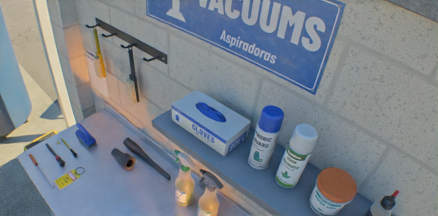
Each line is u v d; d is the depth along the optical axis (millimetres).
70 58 1622
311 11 649
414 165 627
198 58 1007
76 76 1717
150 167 1468
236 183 805
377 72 605
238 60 886
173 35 1040
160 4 1005
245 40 828
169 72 1162
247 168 843
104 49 1466
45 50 2166
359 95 662
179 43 1038
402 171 658
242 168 842
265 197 768
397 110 607
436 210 622
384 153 677
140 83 1363
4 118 2514
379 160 695
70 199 1279
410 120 592
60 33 1547
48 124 2902
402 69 560
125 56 1347
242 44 843
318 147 823
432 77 518
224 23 851
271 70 815
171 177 1429
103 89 1702
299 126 698
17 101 2605
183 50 1041
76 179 1369
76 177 1378
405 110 592
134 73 1291
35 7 1919
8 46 2372
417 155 611
